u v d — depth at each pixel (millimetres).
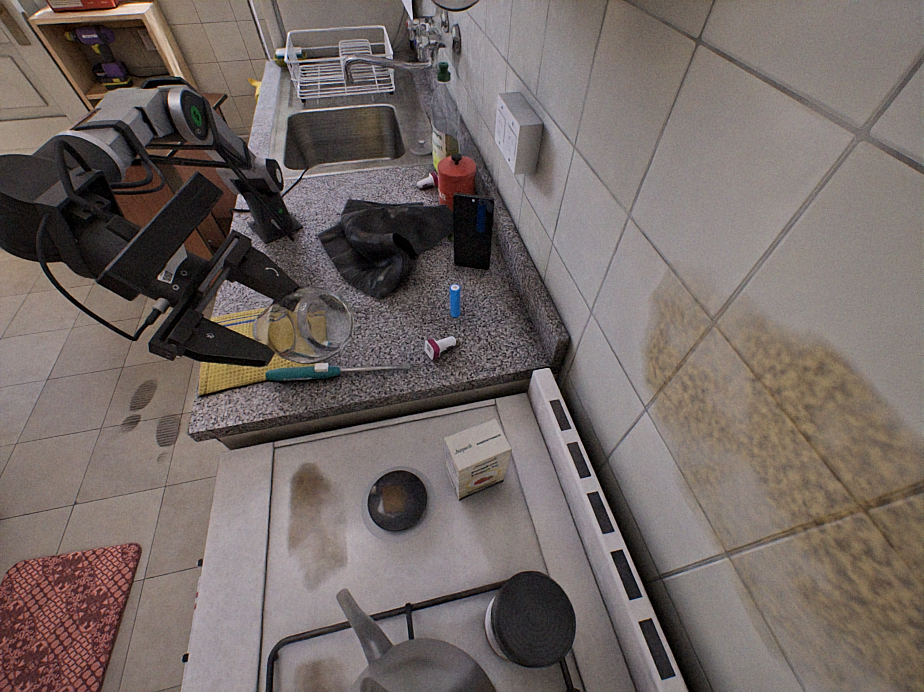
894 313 208
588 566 524
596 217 484
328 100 1321
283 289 434
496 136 694
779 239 262
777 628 319
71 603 1207
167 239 321
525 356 682
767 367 287
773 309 275
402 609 485
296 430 656
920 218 191
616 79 400
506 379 675
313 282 791
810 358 255
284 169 1045
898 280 204
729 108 281
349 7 1469
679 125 329
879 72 197
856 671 261
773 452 295
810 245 243
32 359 1774
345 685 455
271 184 779
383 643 395
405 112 1253
